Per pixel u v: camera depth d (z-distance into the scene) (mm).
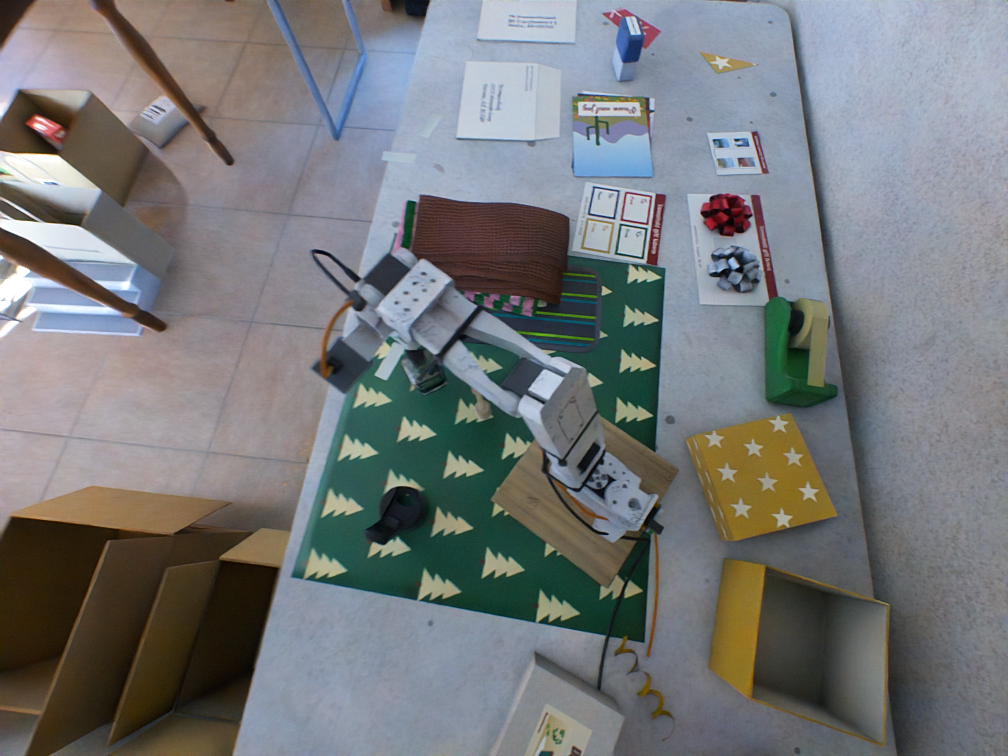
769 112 710
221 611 960
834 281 622
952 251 447
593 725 403
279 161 1646
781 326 539
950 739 400
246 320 1426
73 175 1435
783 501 479
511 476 513
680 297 600
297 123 1709
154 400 1339
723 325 585
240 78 1794
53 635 1062
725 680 418
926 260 476
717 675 453
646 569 487
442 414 549
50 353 1395
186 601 855
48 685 926
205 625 913
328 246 1517
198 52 1848
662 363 569
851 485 515
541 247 582
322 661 462
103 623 770
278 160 1648
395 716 445
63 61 1840
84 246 1317
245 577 1034
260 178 1620
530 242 583
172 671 838
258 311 1436
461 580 486
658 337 581
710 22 783
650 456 519
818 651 457
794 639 461
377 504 514
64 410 1332
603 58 756
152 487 1252
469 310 313
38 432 1310
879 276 540
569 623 471
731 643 426
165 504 1056
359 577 488
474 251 579
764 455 496
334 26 1892
